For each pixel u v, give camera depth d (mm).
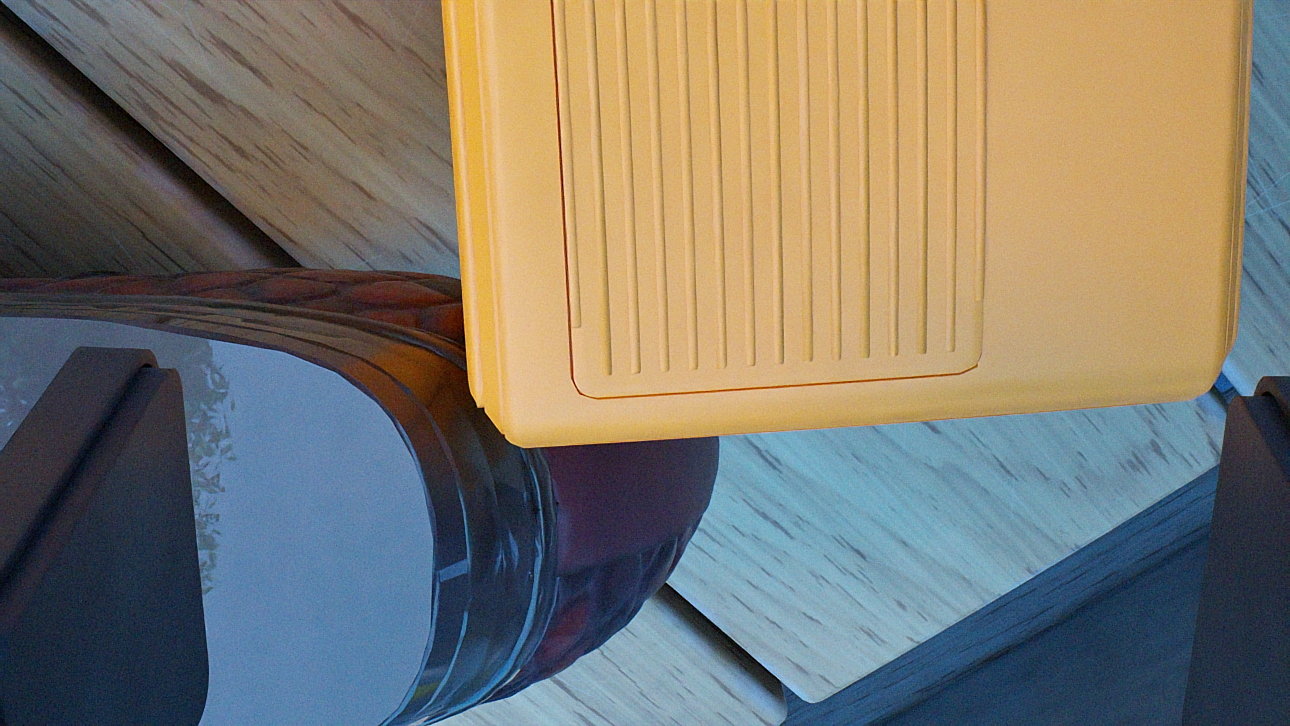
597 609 240
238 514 222
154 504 125
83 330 237
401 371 222
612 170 190
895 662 678
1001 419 357
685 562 379
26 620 101
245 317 240
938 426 359
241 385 223
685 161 189
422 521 209
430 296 254
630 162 190
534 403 197
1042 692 609
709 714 403
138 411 123
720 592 383
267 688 219
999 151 187
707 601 385
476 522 215
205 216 342
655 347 195
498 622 219
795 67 186
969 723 623
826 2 184
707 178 190
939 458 363
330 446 216
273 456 220
